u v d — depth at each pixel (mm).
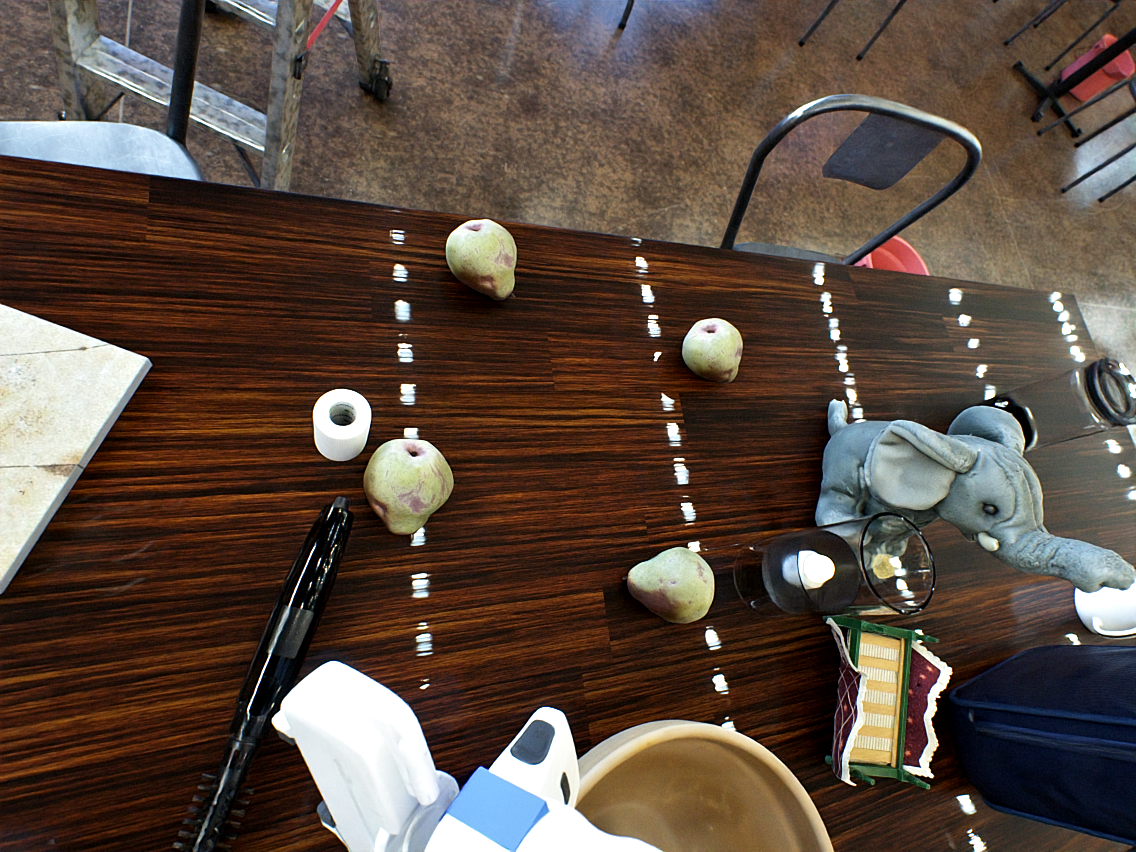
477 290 628
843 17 3007
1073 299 1179
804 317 853
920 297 979
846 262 1382
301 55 1177
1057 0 3447
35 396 459
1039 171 3345
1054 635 855
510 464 610
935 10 3454
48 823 402
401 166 1727
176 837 425
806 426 790
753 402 766
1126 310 3242
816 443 787
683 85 2344
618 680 586
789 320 839
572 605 591
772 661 660
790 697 655
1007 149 3273
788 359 815
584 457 646
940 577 801
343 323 587
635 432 682
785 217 2342
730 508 701
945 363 951
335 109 1699
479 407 616
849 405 834
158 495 483
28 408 455
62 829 404
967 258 2772
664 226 2068
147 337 515
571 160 1992
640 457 674
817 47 2822
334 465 543
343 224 619
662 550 649
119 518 469
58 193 523
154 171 832
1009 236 2989
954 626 784
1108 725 566
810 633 691
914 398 894
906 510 668
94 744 423
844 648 644
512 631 560
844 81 2824
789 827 505
